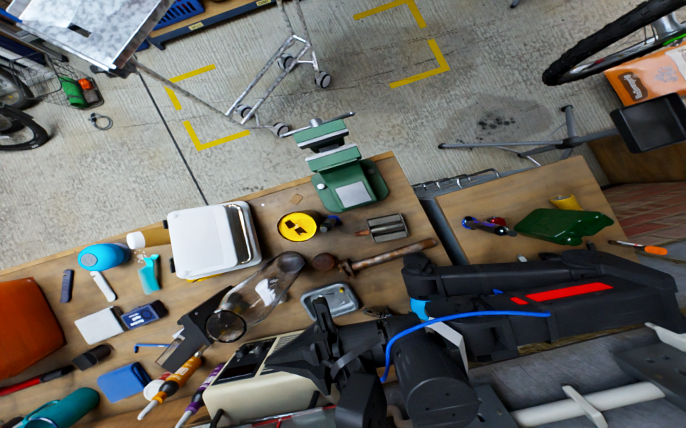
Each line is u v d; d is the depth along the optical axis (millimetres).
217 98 1442
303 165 1419
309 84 1408
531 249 458
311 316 493
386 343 239
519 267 342
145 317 510
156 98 1464
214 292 527
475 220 434
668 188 986
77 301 547
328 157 372
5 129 1480
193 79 1448
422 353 197
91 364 516
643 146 648
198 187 1459
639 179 1176
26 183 1525
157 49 1457
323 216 510
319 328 254
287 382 369
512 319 233
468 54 1352
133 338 541
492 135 1354
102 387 523
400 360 202
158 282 534
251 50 1424
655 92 1199
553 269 318
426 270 392
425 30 1364
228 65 1434
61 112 1501
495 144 1168
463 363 203
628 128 627
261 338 512
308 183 511
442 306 257
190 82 1449
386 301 506
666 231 658
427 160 1377
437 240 497
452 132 1366
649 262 546
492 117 1352
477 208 462
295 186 513
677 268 500
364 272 507
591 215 337
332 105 1402
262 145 1431
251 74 1427
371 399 171
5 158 1530
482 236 463
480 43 1348
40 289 548
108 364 545
